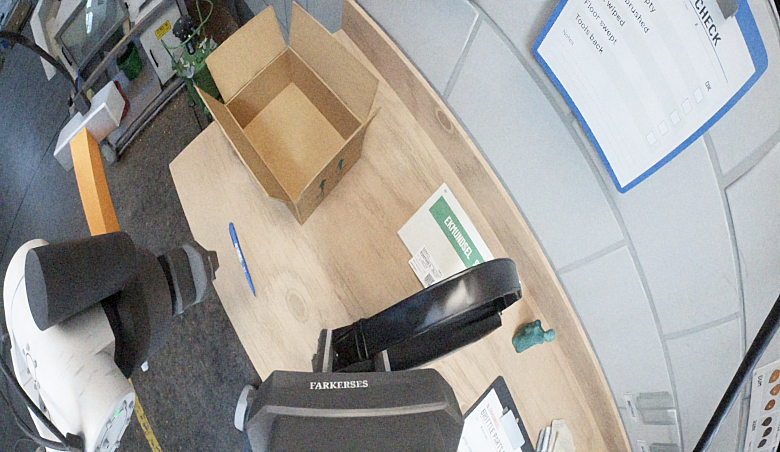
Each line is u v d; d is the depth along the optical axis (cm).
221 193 56.4
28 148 115.2
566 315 53.1
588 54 25.5
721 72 8.3
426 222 60.8
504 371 56.4
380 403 12.2
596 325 47.2
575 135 35.8
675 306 26.3
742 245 10.6
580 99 29.9
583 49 25.8
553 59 30.6
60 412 5.5
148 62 154.5
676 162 20.6
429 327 15.4
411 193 63.2
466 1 40.1
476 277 15.6
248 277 52.2
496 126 50.0
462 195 65.3
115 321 12.8
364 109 51.5
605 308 43.2
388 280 57.7
